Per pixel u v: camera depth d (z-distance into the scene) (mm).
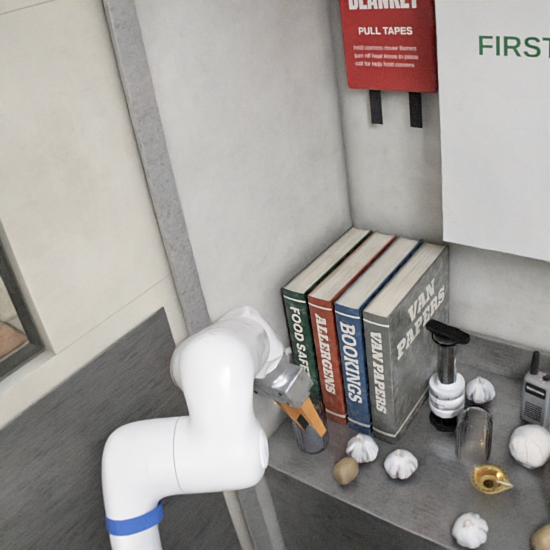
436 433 1102
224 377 559
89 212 729
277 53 972
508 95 800
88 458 786
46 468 729
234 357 570
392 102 1086
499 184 871
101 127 721
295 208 1096
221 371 560
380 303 991
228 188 933
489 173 873
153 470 551
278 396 847
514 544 867
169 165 806
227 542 1107
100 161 729
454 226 953
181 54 801
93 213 735
